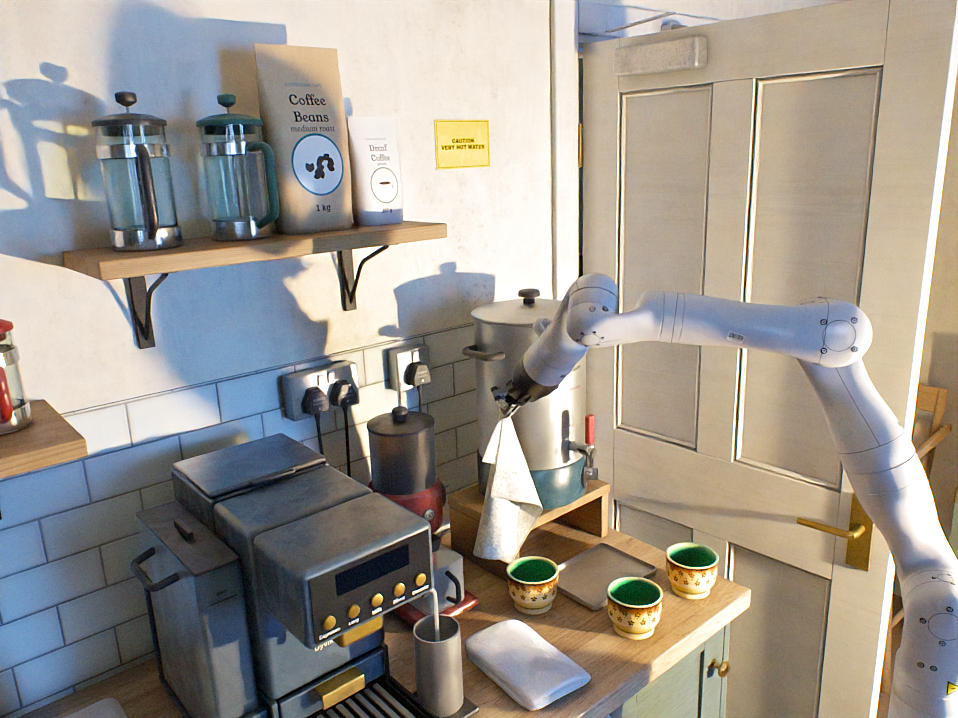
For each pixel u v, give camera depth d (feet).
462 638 4.449
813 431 5.104
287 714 3.518
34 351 3.707
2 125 3.457
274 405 4.597
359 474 5.110
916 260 4.387
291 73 3.987
